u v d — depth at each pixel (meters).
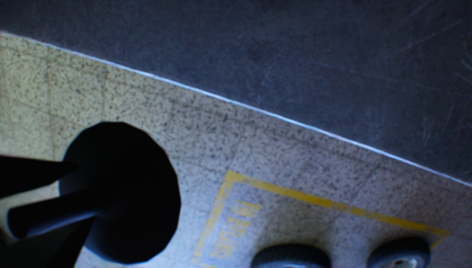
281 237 1.734
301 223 1.642
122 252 0.090
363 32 0.171
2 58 1.266
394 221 1.561
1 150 1.678
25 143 1.592
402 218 1.543
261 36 0.182
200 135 1.379
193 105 1.293
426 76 0.179
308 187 1.479
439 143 0.207
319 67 0.188
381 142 0.214
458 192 1.391
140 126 1.394
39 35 0.197
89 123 1.426
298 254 1.676
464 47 0.163
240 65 0.195
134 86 1.275
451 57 0.168
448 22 0.156
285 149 1.364
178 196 0.088
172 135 1.400
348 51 0.180
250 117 1.292
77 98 1.349
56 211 0.062
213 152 1.426
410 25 0.163
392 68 0.181
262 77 0.198
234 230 1.744
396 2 0.157
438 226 1.560
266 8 0.172
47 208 0.060
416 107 0.193
